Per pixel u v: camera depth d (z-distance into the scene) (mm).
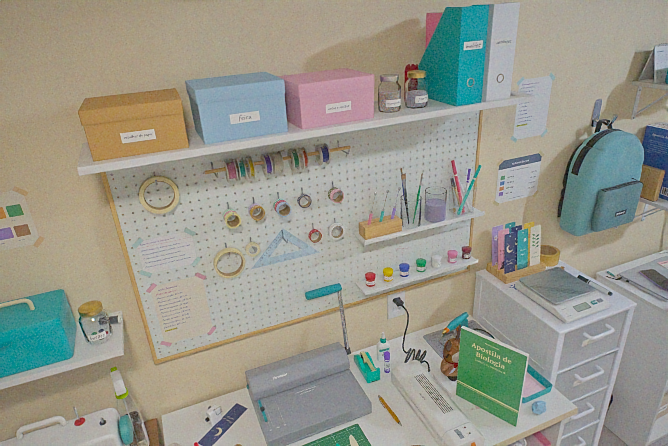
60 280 1284
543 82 1660
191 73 1211
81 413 1464
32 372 1163
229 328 1524
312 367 1581
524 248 1797
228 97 1075
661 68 1762
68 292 1305
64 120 1142
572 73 1696
